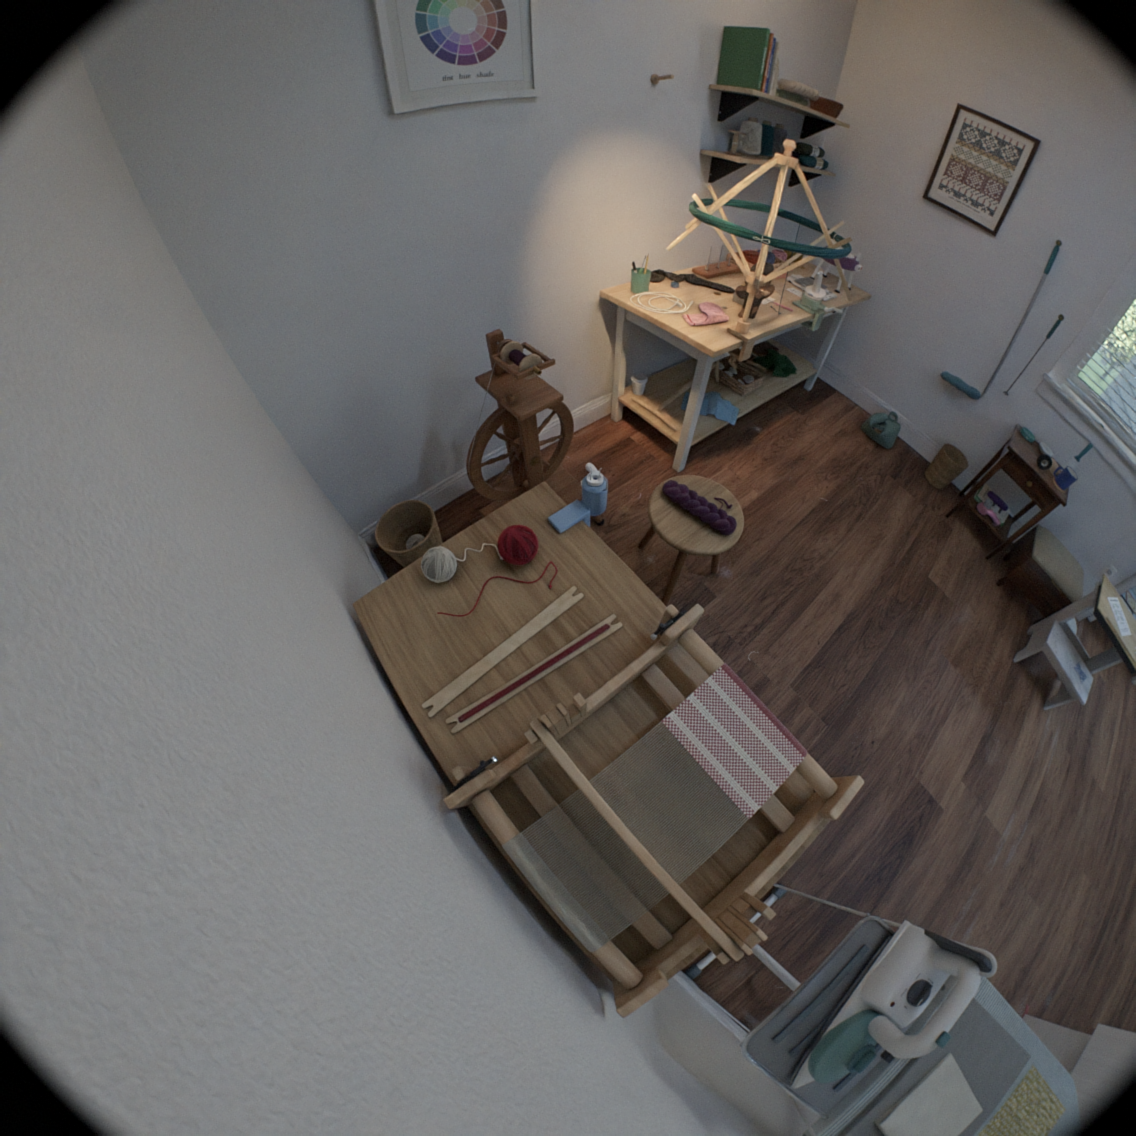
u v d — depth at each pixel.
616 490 1.843
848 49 0.806
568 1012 0.317
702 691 0.595
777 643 1.490
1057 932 0.724
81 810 0.079
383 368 1.148
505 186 0.909
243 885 0.144
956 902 0.928
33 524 0.108
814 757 1.273
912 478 1.958
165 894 0.095
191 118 0.301
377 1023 0.139
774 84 0.817
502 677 0.693
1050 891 0.839
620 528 1.741
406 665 0.698
